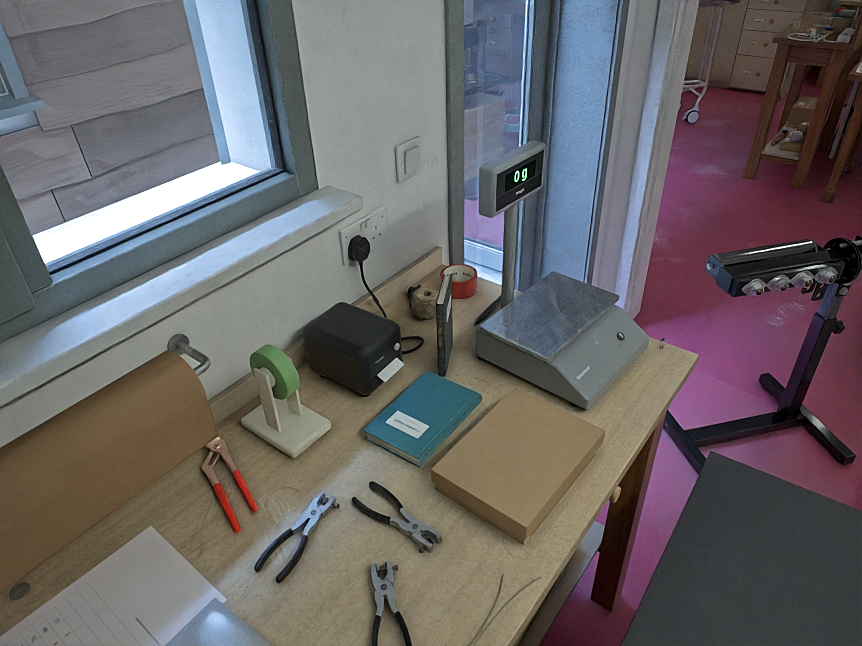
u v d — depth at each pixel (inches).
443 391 49.56
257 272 48.14
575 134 94.41
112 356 40.70
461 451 42.91
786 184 162.77
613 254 107.89
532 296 54.21
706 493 47.74
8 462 32.98
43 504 33.64
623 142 97.35
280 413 48.38
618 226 104.76
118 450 36.27
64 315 37.05
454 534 40.00
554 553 38.62
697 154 181.44
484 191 46.75
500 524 39.45
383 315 60.00
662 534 80.12
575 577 64.65
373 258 58.93
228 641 34.81
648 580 75.09
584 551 67.05
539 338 49.38
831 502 46.64
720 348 109.81
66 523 35.02
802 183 159.02
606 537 66.33
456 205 66.17
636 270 108.58
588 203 98.62
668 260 134.43
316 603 36.59
